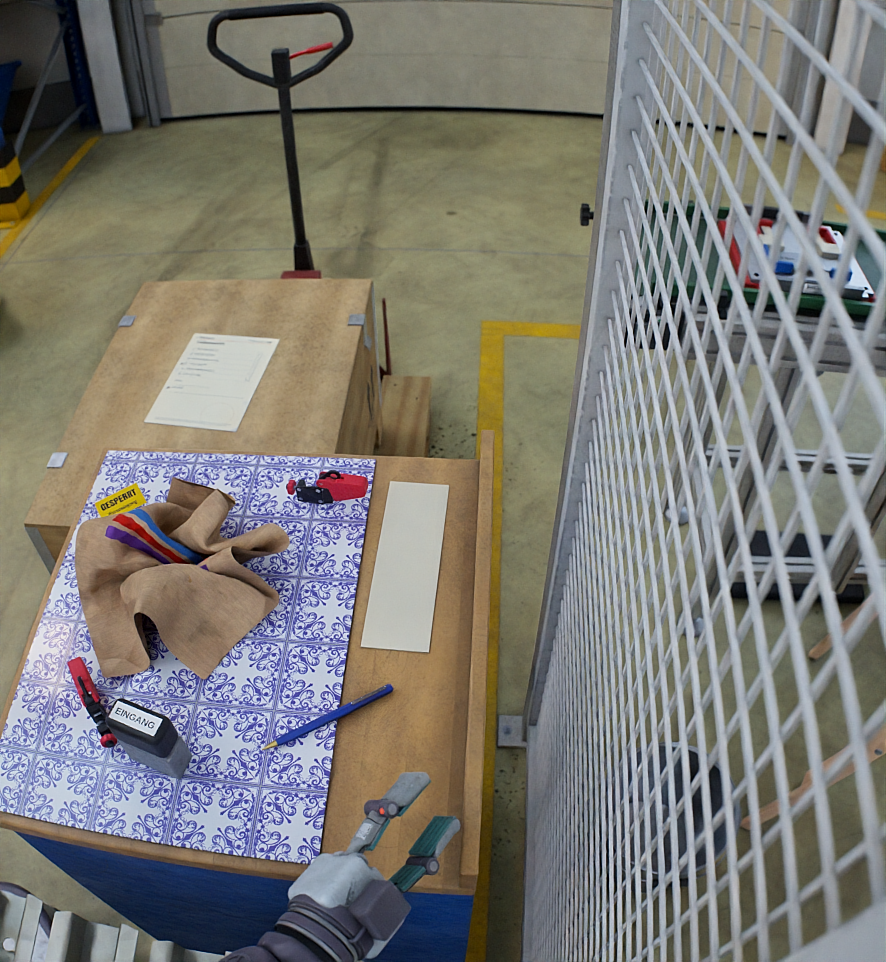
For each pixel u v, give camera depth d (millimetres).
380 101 4180
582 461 1130
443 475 1014
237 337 1859
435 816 674
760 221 1508
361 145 3937
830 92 3763
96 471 1030
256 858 706
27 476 2481
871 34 3631
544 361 2781
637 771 673
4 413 2686
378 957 1039
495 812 1776
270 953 509
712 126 497
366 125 4108
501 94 4102
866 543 276
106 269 3263
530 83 4038
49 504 1538
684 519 2307
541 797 1504
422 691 823
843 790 1752
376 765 770
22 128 3626
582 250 3245
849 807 1721
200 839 714
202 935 1060
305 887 561
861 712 1887
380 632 867
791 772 1797
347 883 553
